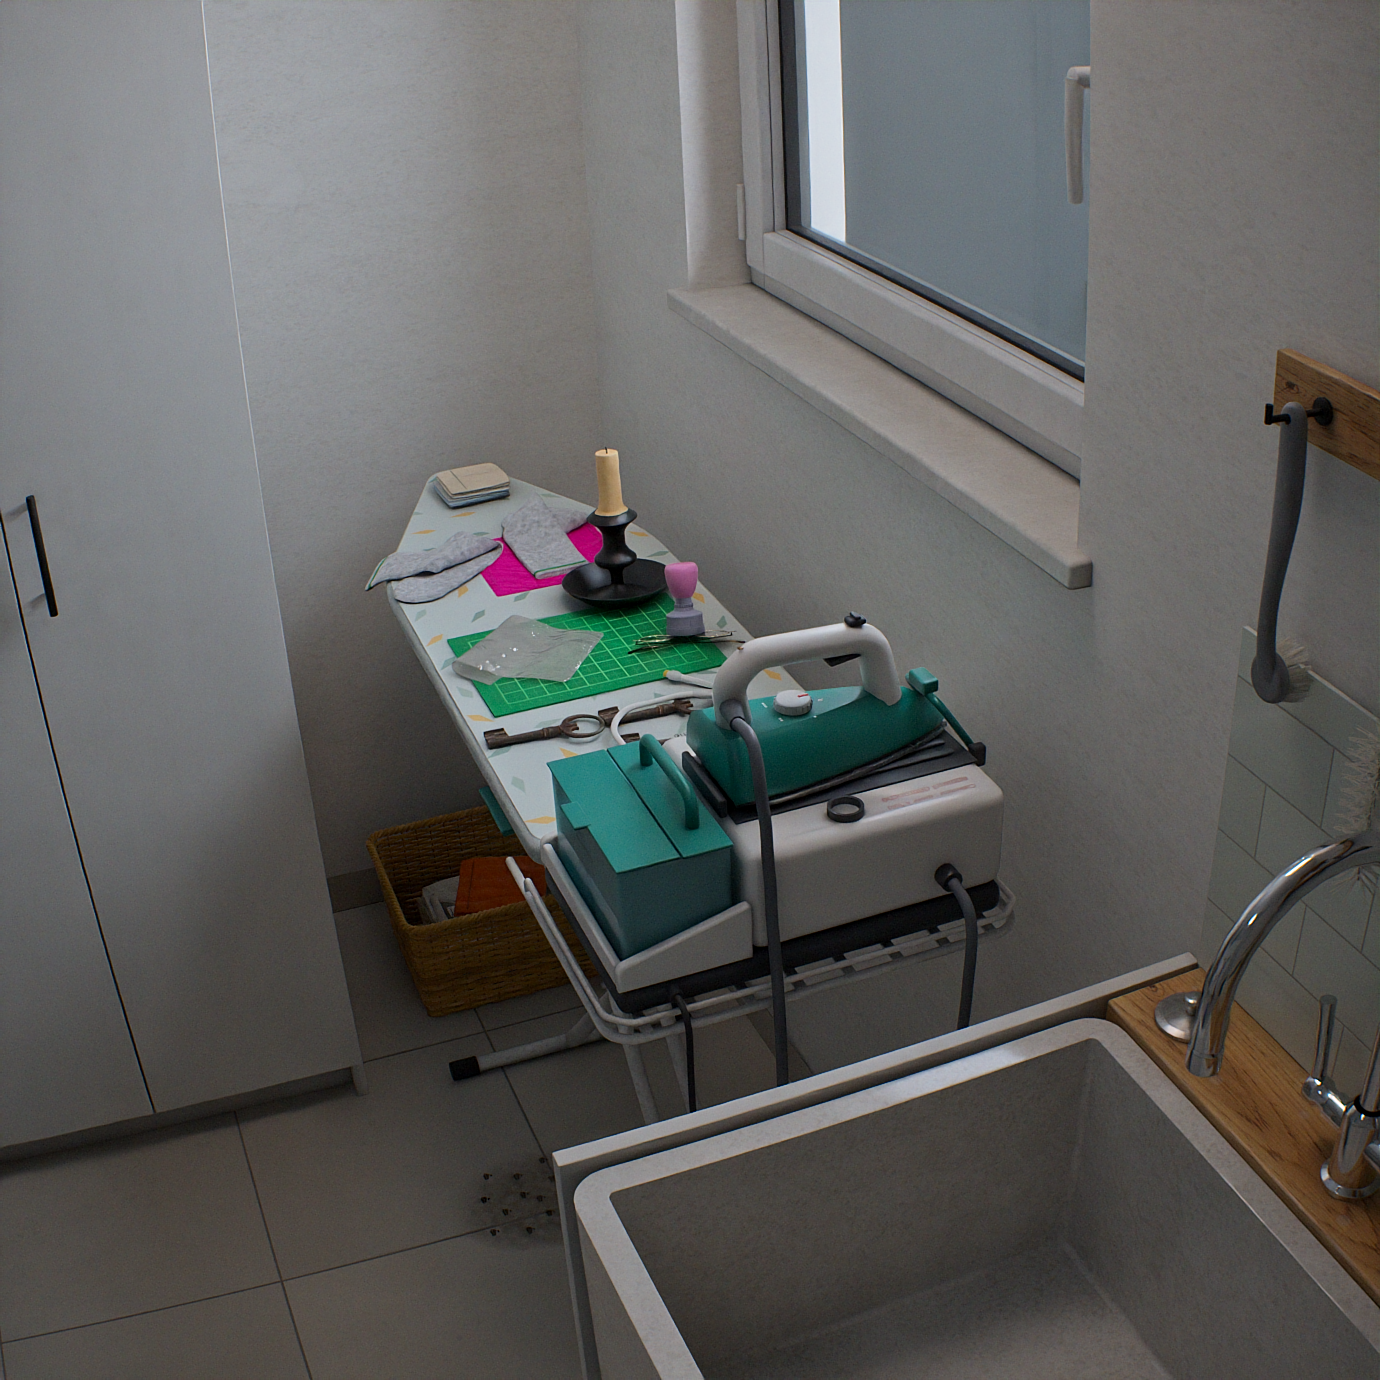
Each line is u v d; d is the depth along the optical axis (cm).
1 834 228.5
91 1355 224.2
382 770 310.6
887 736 164.4
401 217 265.8
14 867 231.5
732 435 238.1
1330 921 130.9
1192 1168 133.5
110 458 211.2
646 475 278.4
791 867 155.7
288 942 254.0
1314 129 112.2
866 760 163.6
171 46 189.9
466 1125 267.8
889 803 160.2
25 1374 220.2
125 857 237.5
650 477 276.7
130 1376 221.1
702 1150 136.6
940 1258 152.2
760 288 241.1
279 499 280.1
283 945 253.9
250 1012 257.1
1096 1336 147.0
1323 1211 123.2
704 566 261.4
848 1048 247.2
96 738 227.8
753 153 226.4
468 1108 271.4
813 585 222.8
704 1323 144.4
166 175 197.3
